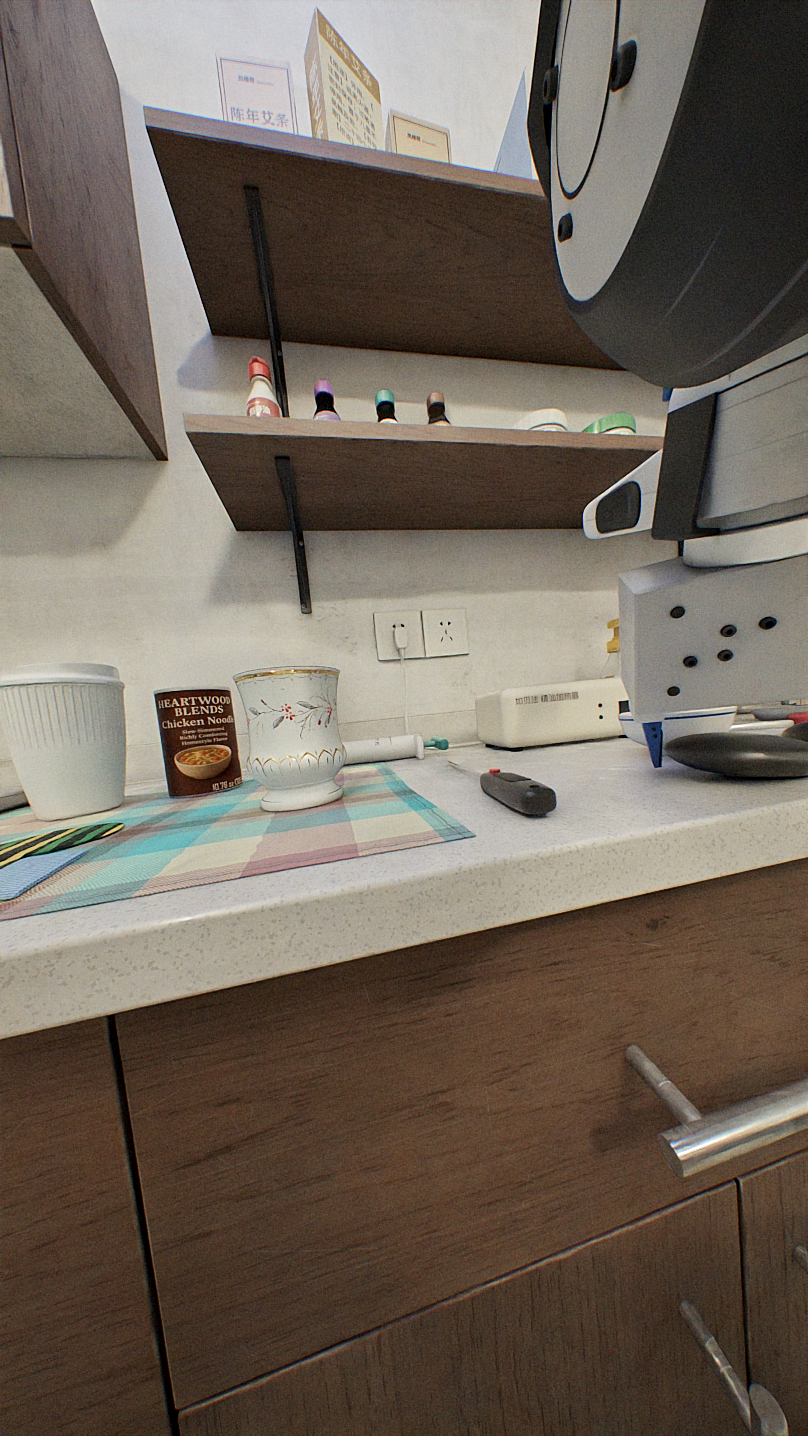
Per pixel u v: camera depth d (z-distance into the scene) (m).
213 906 0.125
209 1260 0.144
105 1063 0.135
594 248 0.075
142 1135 0.138
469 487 0.525
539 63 0.076
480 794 0.248
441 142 0.520
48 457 0.528
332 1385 0.156
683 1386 0.194
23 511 0.524
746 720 0.539
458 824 0.185
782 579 0.164
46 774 0.298
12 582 0.525
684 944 0.183
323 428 0.406
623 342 0.087
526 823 0.178
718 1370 0.171
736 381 0.136
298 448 0.418
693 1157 0.135
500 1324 0.171
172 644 0.568
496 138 0.635
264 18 0.560
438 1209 0.163
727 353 0.078
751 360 0.079
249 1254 0.147
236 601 0.583
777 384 0.129
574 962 0.171
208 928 0.121
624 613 0.222
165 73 0.538
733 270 0.065
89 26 0.454
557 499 0.580
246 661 0.589
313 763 0.251
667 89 0.054
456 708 0.660
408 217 0.450
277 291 0.511
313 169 0.403
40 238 0.318
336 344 0.591
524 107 0.464
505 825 0.178
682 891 0.182
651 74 0.055
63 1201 0.134
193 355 0.558
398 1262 0.160
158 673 0.565
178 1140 0.141
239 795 0.342
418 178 0.418
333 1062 0.151
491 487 0.530
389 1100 0.156
